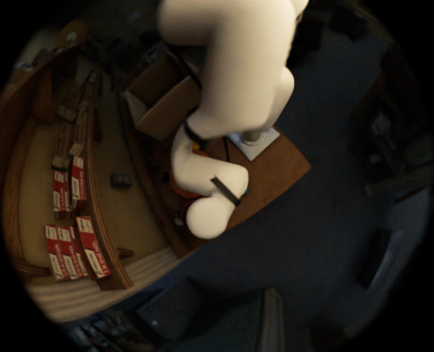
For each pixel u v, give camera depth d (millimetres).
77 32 297
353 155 1028
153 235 541
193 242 605
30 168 149
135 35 1541
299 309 814
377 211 744
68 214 217
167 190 711
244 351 277
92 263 139
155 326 562
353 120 1063
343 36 1098
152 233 545
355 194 950
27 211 97
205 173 226
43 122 235
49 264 90
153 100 897
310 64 1382
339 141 1126
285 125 1397
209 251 1405
